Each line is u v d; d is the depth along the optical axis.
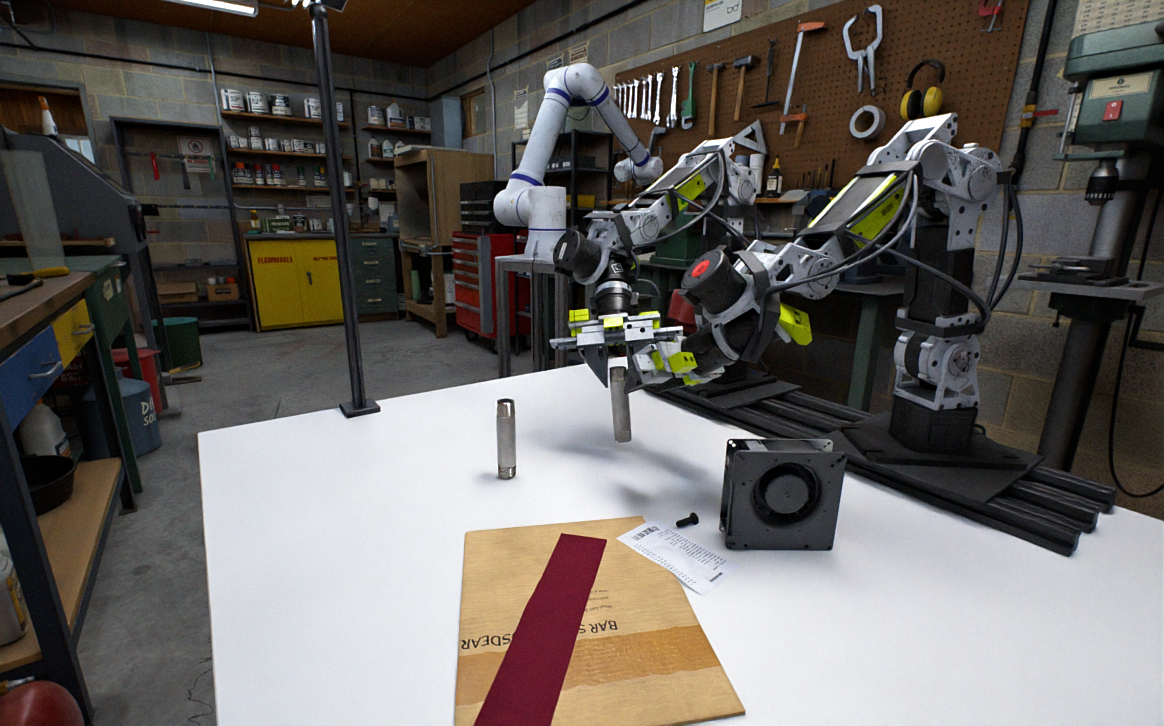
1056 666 0.458
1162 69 1.173
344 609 0.510
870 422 0.899
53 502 1.645
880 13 2.012
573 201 3.402
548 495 0.722
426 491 0.727
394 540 0.618
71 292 1.534
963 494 0.668
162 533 1.913
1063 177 1.704
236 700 0.414
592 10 3.457
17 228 2.601
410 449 0.855
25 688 0.975
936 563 0.592
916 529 0.656
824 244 0.636
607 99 2.379
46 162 2.606
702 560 0.590
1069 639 0.487
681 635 0.479
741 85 2.537
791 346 2.600
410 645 0.469
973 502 0.658
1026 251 1.804
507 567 0.567
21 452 2.063
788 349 2.617
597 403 1.076
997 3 1.754
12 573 1.152
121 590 1.626
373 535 0.627
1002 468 0.735
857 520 0.674
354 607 0.513
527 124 4.309
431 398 1.090
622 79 3.280
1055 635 0.492
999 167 0.666
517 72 4.331
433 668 0.446
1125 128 1.232
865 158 2.166
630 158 2.627
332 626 0.489
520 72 4.285
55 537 1.514
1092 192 1.314
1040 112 1.682
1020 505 0.656
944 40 1.889
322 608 0.511
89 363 1.907
